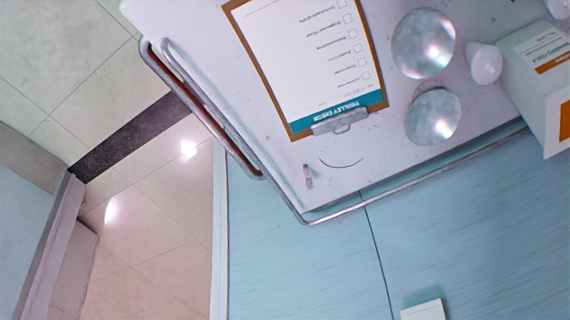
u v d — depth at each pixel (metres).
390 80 0.378
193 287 2.749
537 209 0.279
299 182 0.563
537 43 0.198
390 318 0.426
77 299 2.113
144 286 2.881
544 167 0.278
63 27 1.341
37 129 1.813
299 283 0.585
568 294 0.205
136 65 1.427
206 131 1.620
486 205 0.358
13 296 1.479
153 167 1.871
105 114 1.663
